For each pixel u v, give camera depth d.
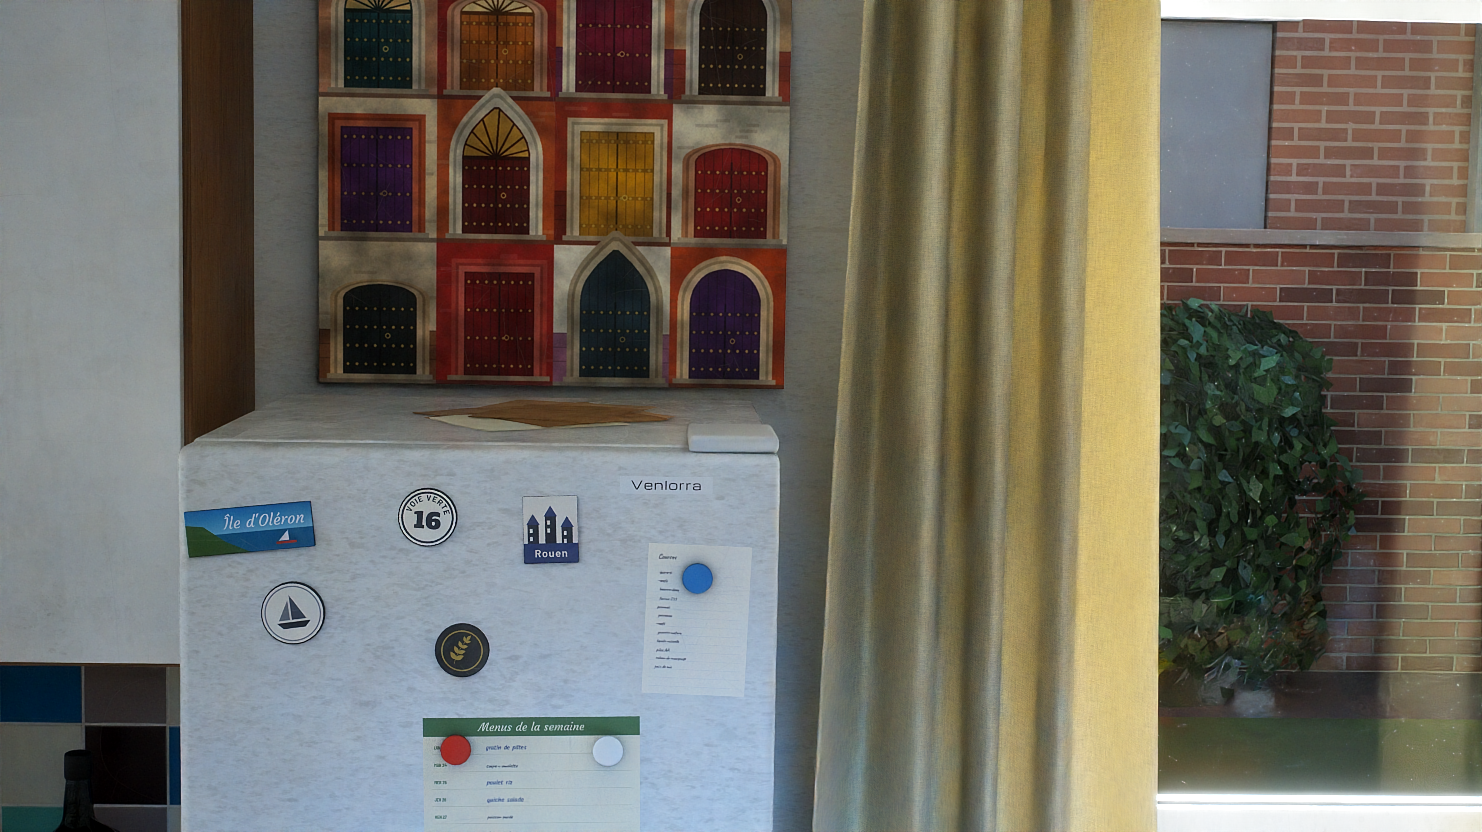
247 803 1.868
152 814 2.489
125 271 2.084
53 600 2.113
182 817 1.870
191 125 2.096
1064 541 2.246
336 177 2.409
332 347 2.428
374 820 1.874
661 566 1.861
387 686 1.862
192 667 1.854
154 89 2.068
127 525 2.109
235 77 2.310
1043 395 2.303
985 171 2.249
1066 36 2.218
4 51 2.058
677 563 1.861
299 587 1.846
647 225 2.429
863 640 2.407
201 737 1.860
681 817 1.885
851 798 2.418
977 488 2.277
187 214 2.101
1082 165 2.207
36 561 2.109
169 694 2.475
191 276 2.107
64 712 2.473
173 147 2.074
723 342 2.446
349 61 2.397
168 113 2.070
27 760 2.477
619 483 1.853
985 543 2.257
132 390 2.096
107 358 2.092
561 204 2.423
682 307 2.440
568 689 1.869
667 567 1.861
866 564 2.398
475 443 1.911
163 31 2.062
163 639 2.122
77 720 2.474
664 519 1.857
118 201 2.077
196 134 2.119
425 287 2.426
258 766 1.865
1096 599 2.395
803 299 2.464
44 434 2.097
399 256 2.421
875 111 2.335
